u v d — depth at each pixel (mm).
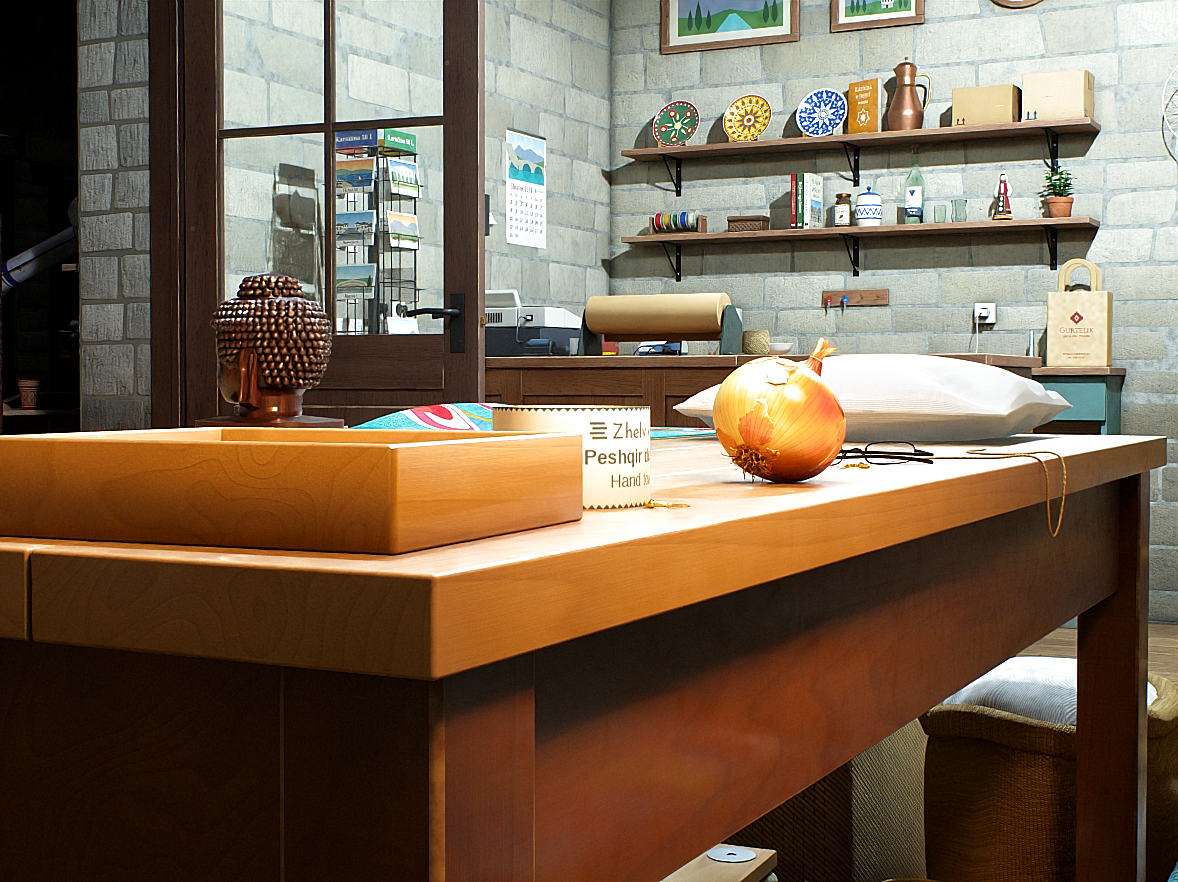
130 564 592
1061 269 5704
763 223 6305
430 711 565
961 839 2141
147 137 4606
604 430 812
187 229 4453
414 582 537
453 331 4169
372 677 576
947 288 6111
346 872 583
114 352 4682
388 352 4243
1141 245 5792
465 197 4151
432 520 616
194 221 4444
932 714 2186
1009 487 1243
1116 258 5832
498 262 5946
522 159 6088
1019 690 2174
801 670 952
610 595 646
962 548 1269
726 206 6506
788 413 991
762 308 6448
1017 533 1434
